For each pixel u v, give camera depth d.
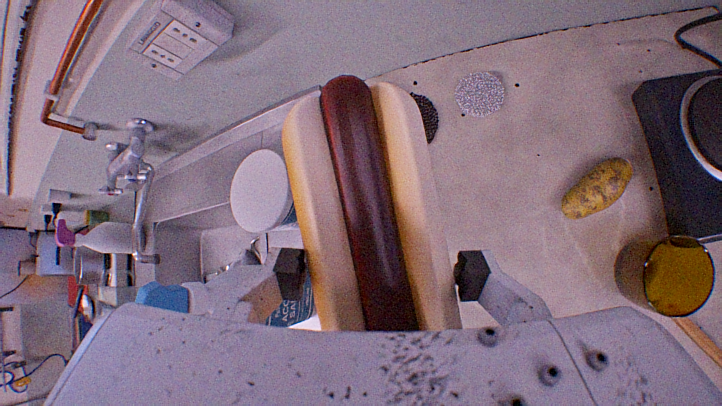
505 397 0.053
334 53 0.357
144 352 0.059
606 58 0.263
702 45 0.199
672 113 0.188
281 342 0.068
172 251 0.753
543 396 0.051
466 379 0.058
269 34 0.303
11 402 1.173
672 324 0.196
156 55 0.251
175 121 0.464
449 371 0.061
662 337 0.055
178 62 0.273
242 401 0.053
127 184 0.760
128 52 0.232
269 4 0.256
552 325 0.069
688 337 0.184
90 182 0.689
